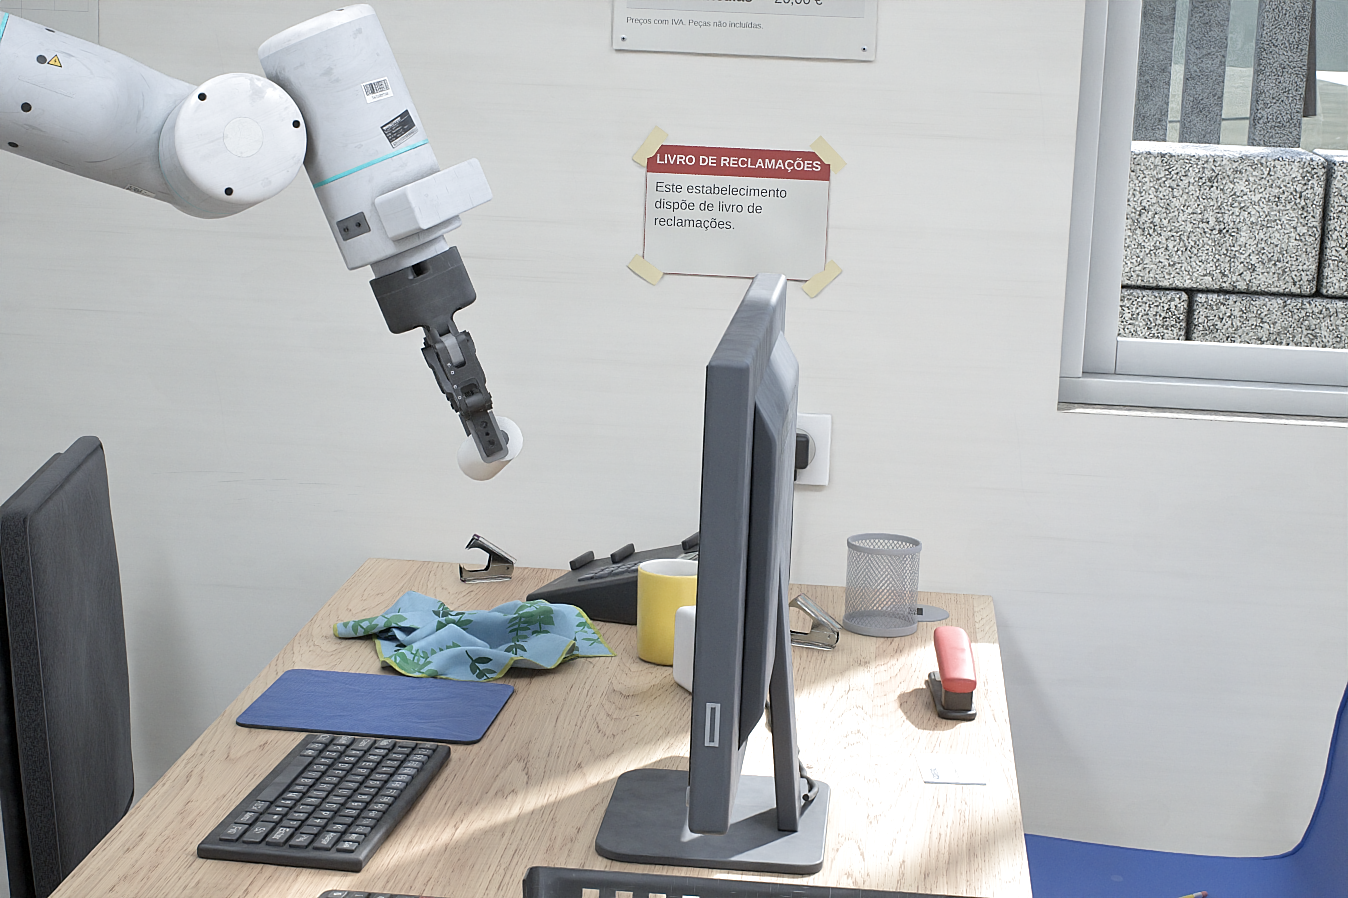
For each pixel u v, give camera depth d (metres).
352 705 2.374
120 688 2.776
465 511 2.975
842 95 2.846
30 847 2.468
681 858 1.991
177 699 3.051
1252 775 2.945
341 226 1.953
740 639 1.832
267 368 2.965
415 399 2.956
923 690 2.517
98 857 1.960
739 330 1.903
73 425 3.000
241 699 2.392
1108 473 2.896
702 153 2.870
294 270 2.941
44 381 2.993
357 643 2.605
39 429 3.005
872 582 2.706
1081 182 2.898
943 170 2.851
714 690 1.797
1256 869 2.789
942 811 2.152
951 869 2.012
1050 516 2.912
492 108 2.885
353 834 1.989
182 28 2.901
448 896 1.909
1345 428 2.862
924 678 2.561
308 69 1.921
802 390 2.911
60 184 2.948
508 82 2.878
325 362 2.958
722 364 1.754
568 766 2.232
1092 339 2.974
